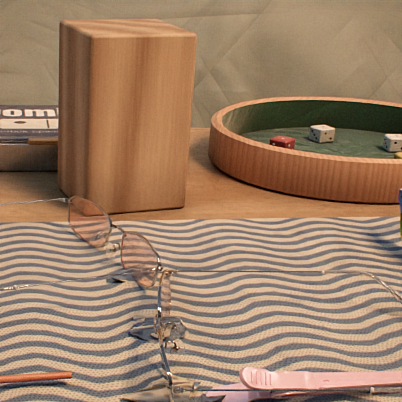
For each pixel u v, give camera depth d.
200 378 0.446
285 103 0.879
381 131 0.891
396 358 0.475
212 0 1.214
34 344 0.472
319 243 0.624
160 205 0.671
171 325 0.481
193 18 1.213
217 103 1.247
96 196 0.649
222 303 0.527
